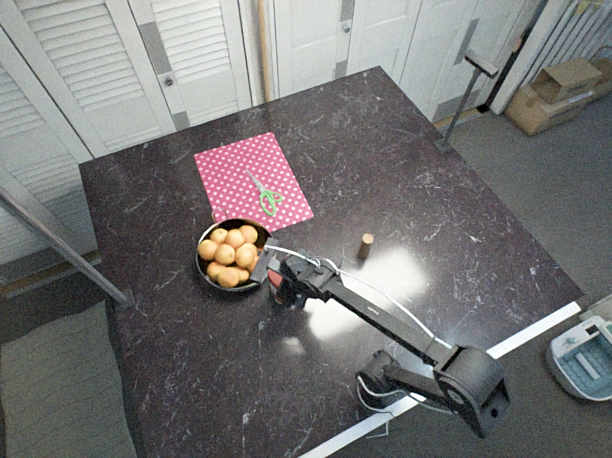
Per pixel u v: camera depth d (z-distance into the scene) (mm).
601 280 2256
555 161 2712
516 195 2562
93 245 2290
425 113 2747
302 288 956
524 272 1310
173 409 1091
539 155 2739
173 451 1039
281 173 1519
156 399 1104
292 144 1598
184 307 1242
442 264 1324
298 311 1237
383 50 2074
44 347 2046
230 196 1462
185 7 1457
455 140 2808
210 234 1315
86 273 1029
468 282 1291
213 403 1099
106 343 2058
